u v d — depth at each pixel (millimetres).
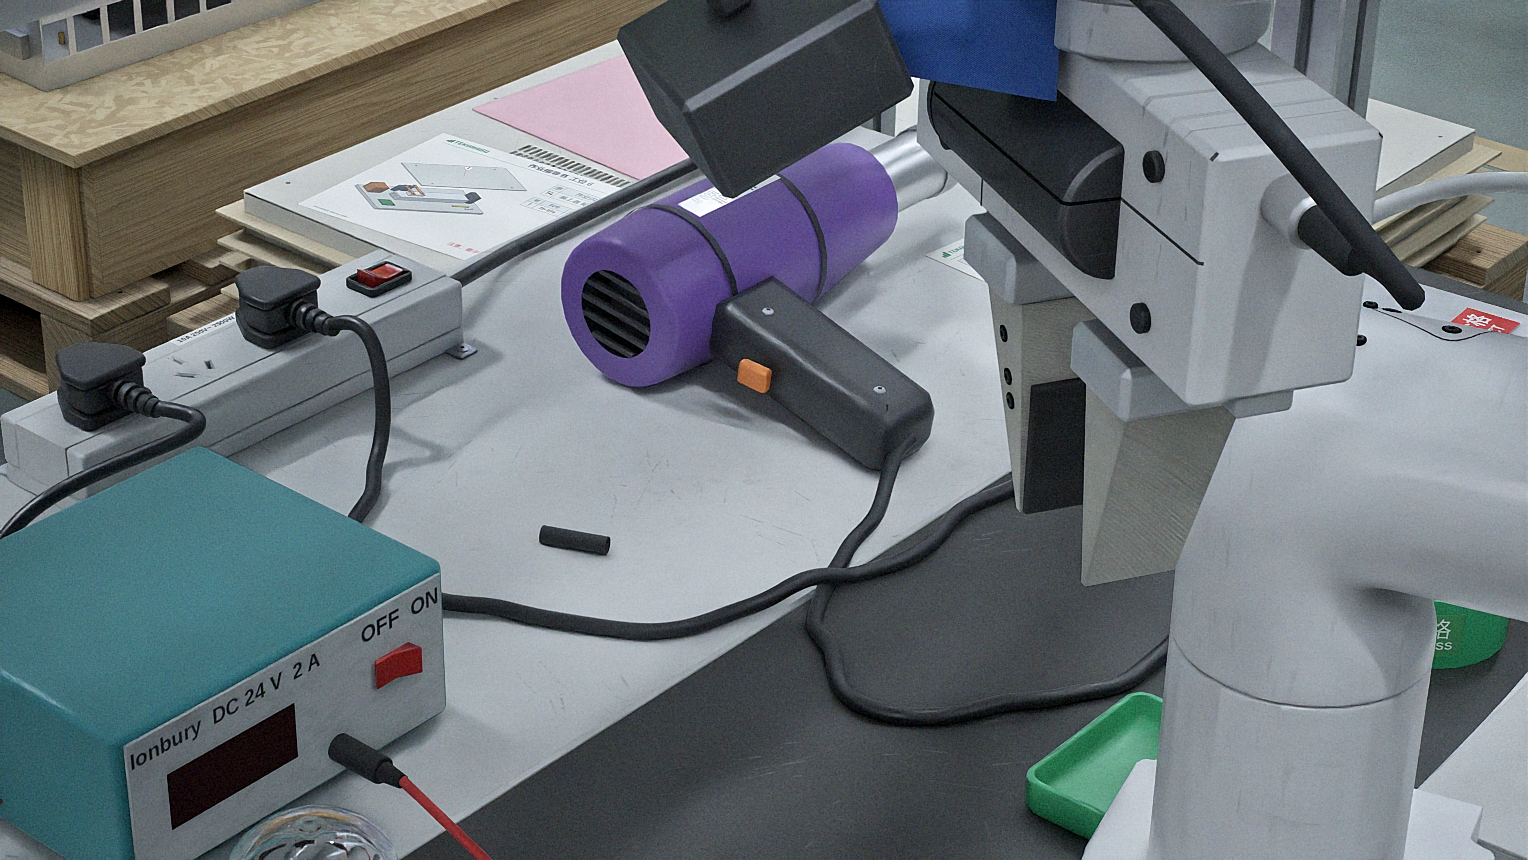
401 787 1095
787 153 557
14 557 1124
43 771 1059
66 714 1036
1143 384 588
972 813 1120
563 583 1259
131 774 1031
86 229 2836
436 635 1137
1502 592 835
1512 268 3041
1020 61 576
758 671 1202
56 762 1050
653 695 1188
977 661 1212
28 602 1096
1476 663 1217
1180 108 554
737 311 1382
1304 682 873
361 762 1099
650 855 1094
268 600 1101
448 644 1216
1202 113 552
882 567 1262
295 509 1159
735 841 1102
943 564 1278
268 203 2778
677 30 568
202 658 1066
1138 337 575
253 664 1065
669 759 1147
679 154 2883
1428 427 829
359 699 1114
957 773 1143
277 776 1091
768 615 1239
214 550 1131
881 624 1235
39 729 1050
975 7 566
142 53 2955
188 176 2914
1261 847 903
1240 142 540
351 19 3067
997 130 595
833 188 1458
